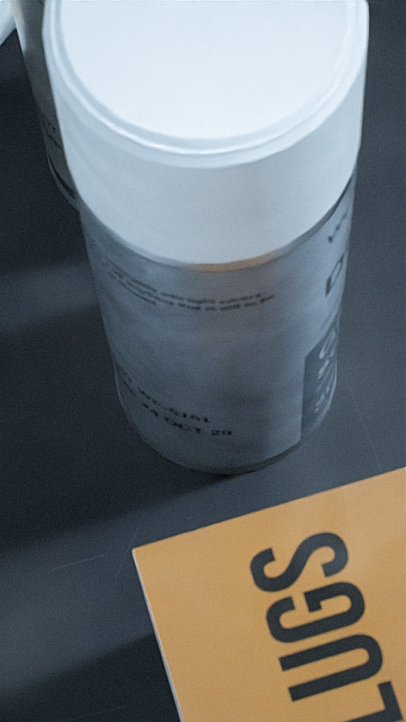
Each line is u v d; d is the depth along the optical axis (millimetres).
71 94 350
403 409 534
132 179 358
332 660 416
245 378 456
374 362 540
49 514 526
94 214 395
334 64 347
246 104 345
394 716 411
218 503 526
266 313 419
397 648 416
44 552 523
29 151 567
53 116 507
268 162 349
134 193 363
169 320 422
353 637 417
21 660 512
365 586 421
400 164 562
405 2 582
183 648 418
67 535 524
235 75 347
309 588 422
